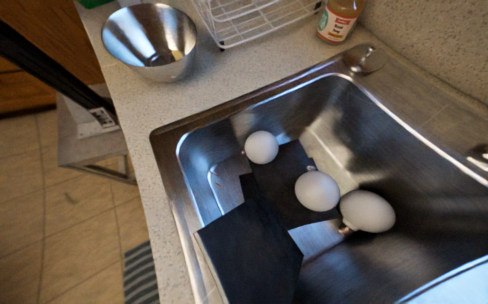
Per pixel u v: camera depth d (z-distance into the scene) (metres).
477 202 0.303
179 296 0.230
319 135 0.529
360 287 0.271
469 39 0.330
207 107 0.353
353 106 0.395
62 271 1.034
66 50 1.119
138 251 1.044
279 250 0.334
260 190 0.447
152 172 0.296
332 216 0.408
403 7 0.376
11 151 1.317
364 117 0.383
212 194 0.458
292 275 0.316
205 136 0.362
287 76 0.383
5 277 1.041
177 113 0.347
